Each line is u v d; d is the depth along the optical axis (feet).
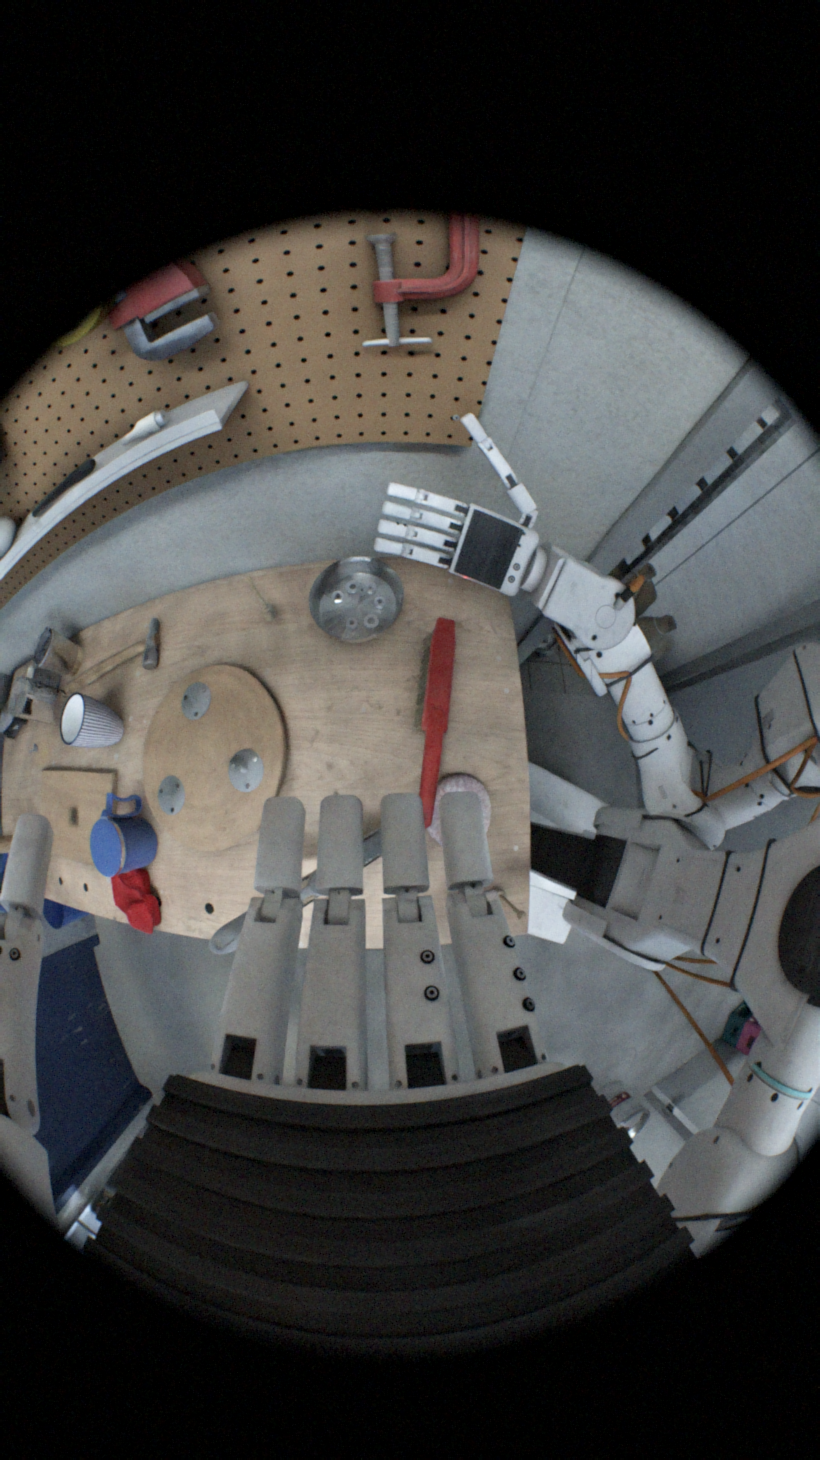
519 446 0.810
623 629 0.879
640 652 0.967
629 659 1.002
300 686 1.534
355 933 0.249
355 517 1.280
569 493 1.002
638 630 0.928
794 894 0.348
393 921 0.259
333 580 1.510
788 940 0.318
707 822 0.984
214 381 0.383
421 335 0.347
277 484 0.997
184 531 1.106
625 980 4.401
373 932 1.496
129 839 1.229
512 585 0.989
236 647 1.532
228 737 1.415
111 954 4.119
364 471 0.998
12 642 1.129
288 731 1.523
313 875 1.140
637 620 3.476
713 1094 2.729
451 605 1.576
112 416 0.296
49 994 2.540
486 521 0.832
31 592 0.867
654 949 1.020
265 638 1.539
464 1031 4.293
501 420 0.700
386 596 1.526
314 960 0.226
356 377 0.503
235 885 1.483
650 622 3.330
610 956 4.411
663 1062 4.339
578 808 3.226
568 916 1.626
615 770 4.537
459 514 0.854
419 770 1.534
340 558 1.591
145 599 1.522
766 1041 0.250
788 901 0.365
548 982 4.364
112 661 1.434
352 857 0.295
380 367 0.470
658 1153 2.342
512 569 0.946
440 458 0.929
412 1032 0.182
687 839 1.011
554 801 3.220
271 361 0.381
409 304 0.233
